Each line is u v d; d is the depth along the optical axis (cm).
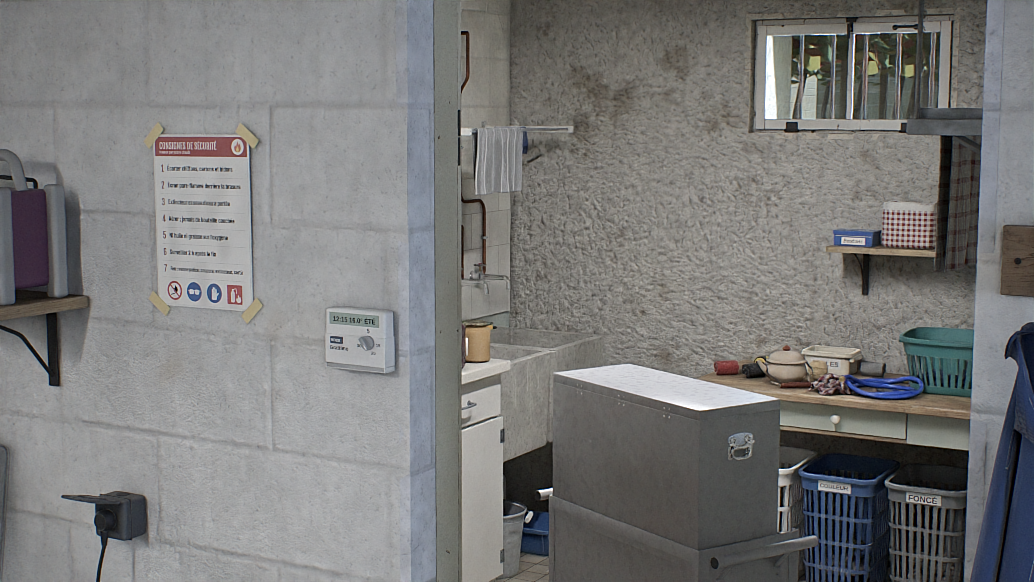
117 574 278.8
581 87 626.1
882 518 542.3
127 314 270.2
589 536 388.0
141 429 271.5
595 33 620.2
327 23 241.3
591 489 386.0
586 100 625.7
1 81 280.1
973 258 303.7
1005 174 190.6
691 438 350.8
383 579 247.6
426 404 245.5
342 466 249.4
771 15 581.3
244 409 258.7
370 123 238.8
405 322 239.8
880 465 559.4
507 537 563.9
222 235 256.3
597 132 624.8
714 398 362.2
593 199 628.9
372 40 237.3
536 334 625.9
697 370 613.2
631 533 372.1
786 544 357.9
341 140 242.0
